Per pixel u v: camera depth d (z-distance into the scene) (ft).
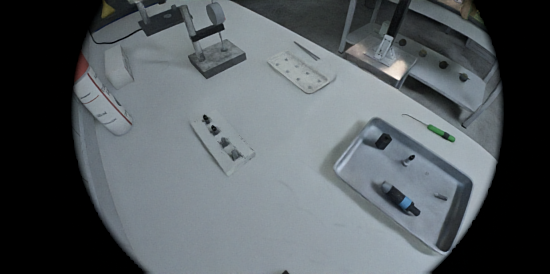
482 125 5.145
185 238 0.983
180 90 1.734
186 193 1.148
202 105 1.619
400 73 4.156
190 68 1.944
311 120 1.535
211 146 1.297
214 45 2.049
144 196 1.116
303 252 0.964
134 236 0.953
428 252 0.927
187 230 1.011
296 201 1.140
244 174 1.242
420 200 1.128
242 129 1.469
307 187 1.195
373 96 1.722
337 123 1.520
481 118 5.327
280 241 0.998
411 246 0.961
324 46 7.574
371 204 1.127
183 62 2.012
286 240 1.002
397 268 0.891
